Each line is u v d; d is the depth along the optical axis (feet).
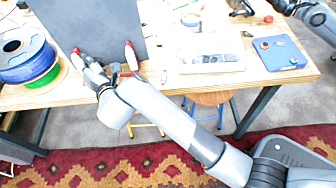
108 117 1.234
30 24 2.745
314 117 4.256
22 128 4.610
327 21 1.765
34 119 4.729
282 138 3.194
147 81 1.268
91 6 1.554
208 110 4.536
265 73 1.966
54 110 4.837
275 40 2.209
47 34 2.586
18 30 1.952
